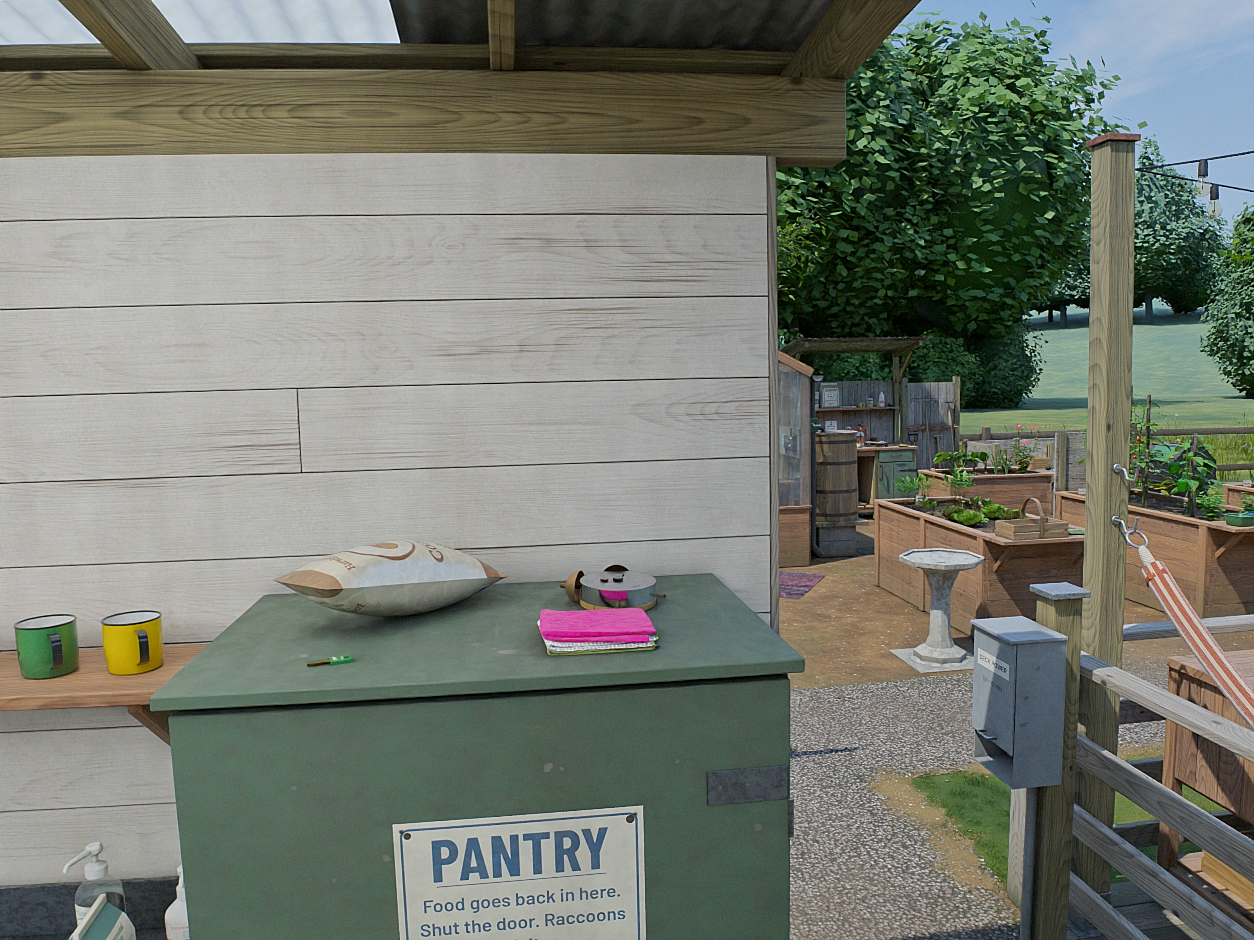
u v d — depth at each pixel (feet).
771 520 5.291
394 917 3.530
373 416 4.947
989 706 8.513
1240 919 8.710
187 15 5.211
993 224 127.636
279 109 4.780
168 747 4.966
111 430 4.775
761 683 3.634
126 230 4.692
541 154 4.931
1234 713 8.766
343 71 4.804
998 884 10.352
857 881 10.619
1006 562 19.728
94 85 4.647
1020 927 8.757
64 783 4.910
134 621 4.598
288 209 4.788
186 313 4.770
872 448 36.556
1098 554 9.075
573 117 4.982
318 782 3.442
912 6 4.297
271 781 3.418
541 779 3.554
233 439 4.861
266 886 3.453
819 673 18.193
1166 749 9.710
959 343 141.942
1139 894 10.072
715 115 5.080
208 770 3.384
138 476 4.814
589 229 5.002
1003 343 139.099
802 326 161.473
